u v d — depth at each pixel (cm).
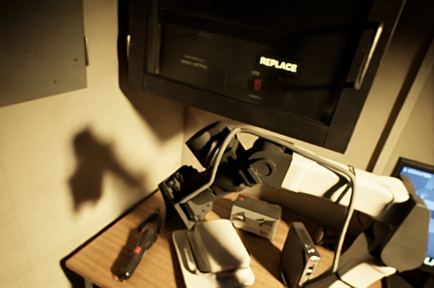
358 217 101.4
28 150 62.6
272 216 94.3
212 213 105.8
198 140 48.1
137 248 81.7
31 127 61.5
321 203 108.2
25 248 70.2
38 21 44.5
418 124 86.3
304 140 62.6
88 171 80.5
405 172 71.8
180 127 118.7
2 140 57.0
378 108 89.2
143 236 85.7
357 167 98.1
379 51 51.2
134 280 77.5
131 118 89.4
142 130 96.4
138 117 92.3
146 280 78.1
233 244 84.3
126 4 73.3
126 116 87.1
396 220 45.9
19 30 42.5
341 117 57.8
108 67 74.8
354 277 53.4
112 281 76.3
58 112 66.1
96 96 74.4
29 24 43.4
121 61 78.1
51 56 48.1
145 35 69.9
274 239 99.0
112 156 87.4
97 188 86.1
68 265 79.4
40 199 69.4
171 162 121.6
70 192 77.2
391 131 88.5
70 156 73.2
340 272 54.5
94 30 67.4
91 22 66.1
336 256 52.9
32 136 62.3
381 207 46.1
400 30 80.1
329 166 45.7
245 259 79.5
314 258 75.0
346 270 53.5
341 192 46.9
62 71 50.8
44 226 73.2
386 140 90.5
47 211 72.5
